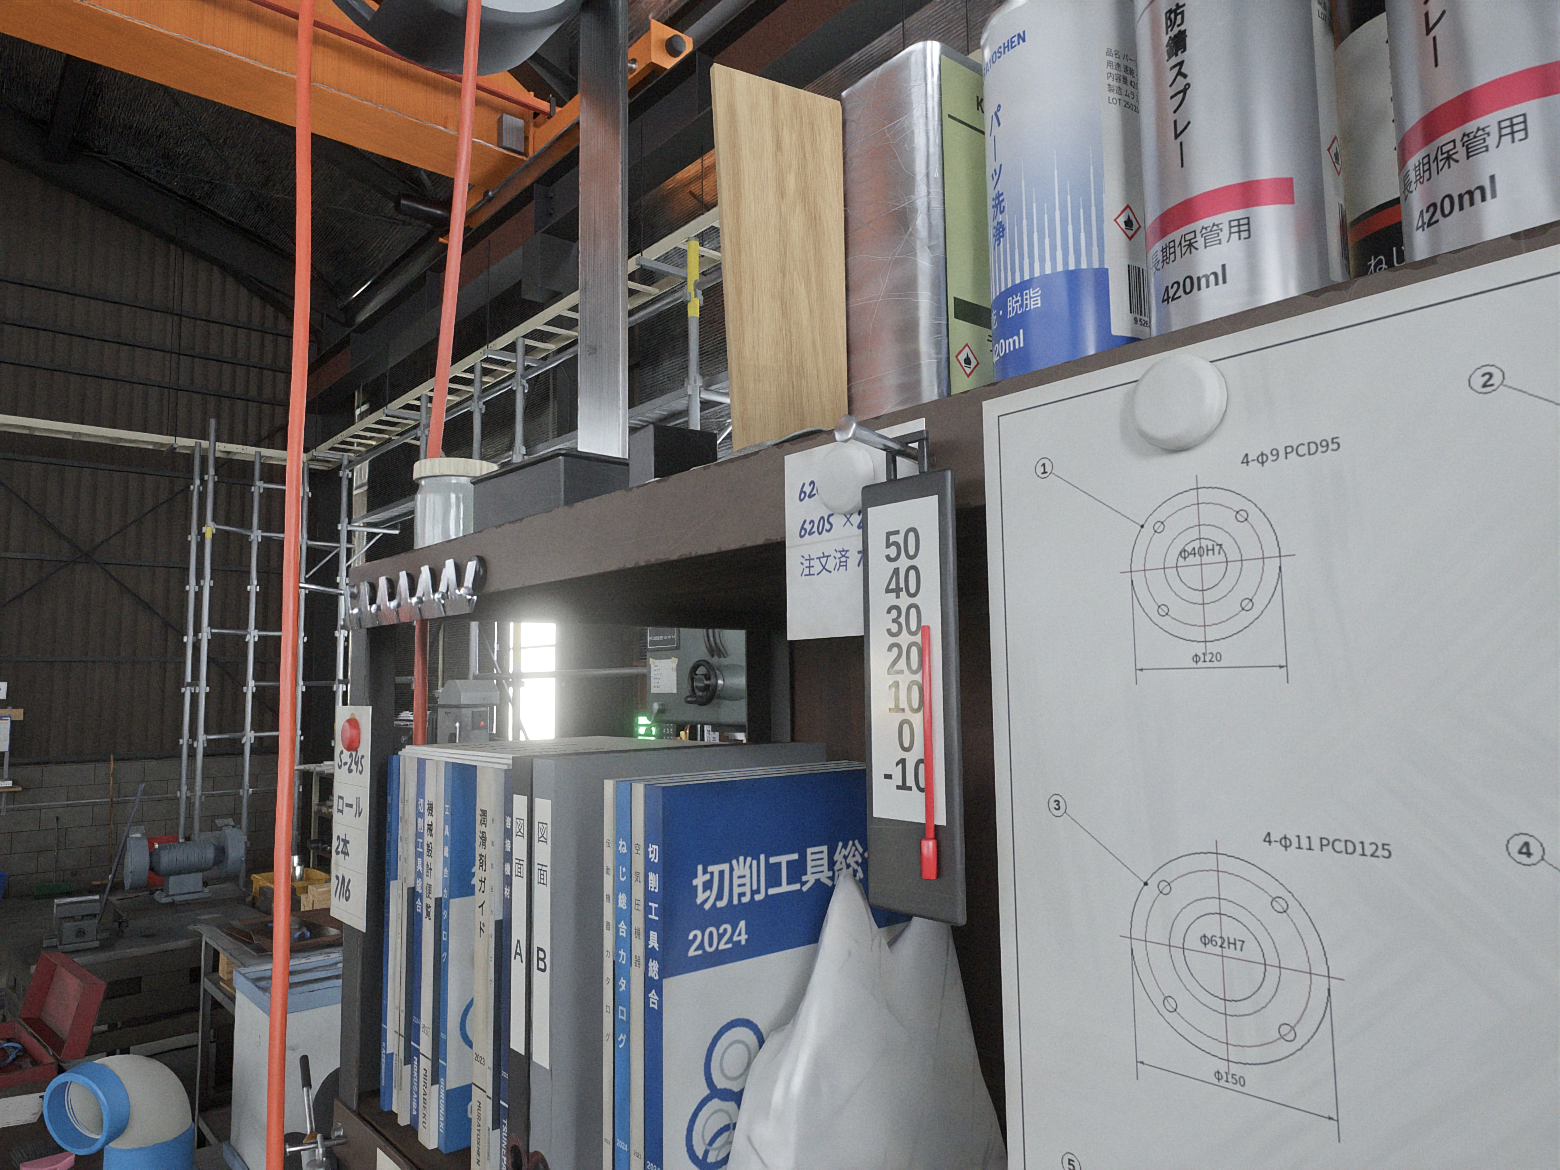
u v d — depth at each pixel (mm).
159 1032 4176
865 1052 578
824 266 948
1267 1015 305
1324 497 300
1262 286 341
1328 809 295
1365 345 294
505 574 712
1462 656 271
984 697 1043
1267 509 313
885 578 409
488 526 860
